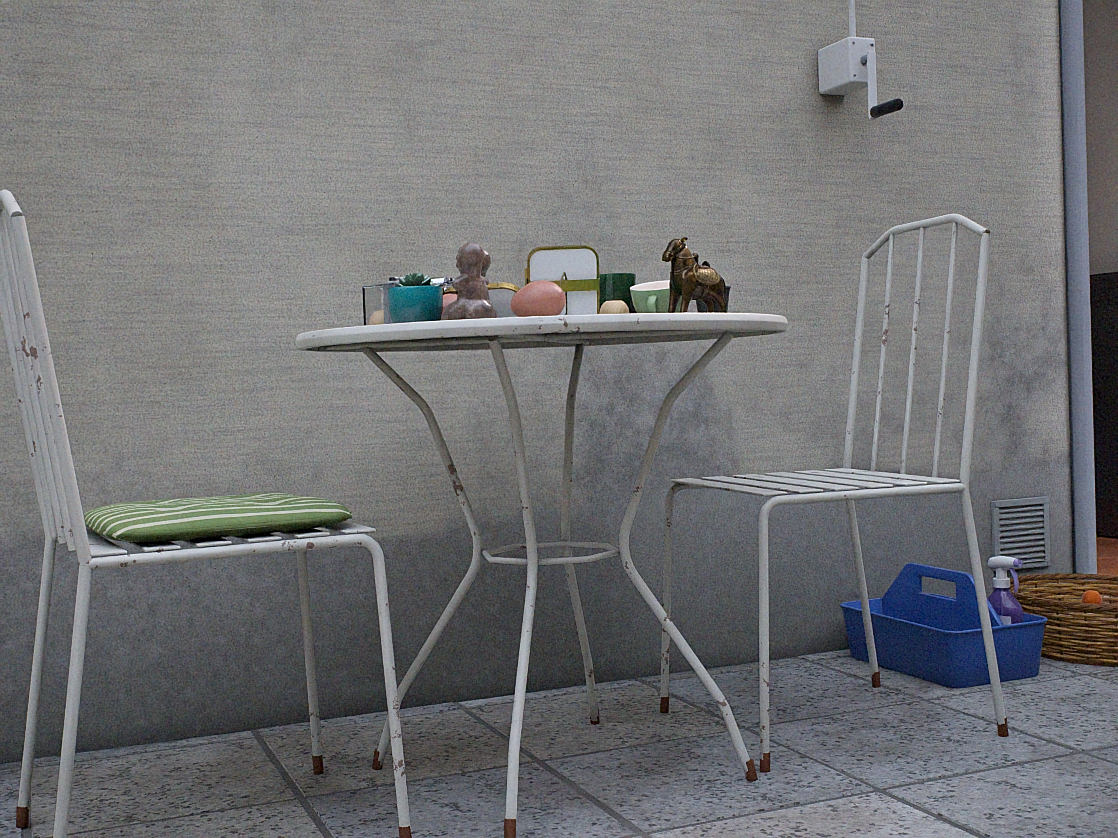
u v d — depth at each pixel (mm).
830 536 2952
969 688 2570
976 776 2019
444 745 2303
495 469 2642
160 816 1973
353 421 2529
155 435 2388
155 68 2380
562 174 2690
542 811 1934
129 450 2371
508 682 2659
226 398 2436
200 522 1700
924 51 3035
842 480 2284
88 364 2342
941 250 3060
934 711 2409
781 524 2902
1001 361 3133
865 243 2978
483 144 2623
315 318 2498
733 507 2855
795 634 2920
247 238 2447
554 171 2683
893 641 2727
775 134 2883
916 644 2655
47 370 1587
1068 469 3217
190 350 2410
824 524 2946
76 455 2336
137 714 2382
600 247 2725
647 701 2561
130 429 2371
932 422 3057
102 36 2344
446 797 2015
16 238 1573
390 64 2548
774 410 2892
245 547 1702
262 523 1728
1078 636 2730
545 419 2682
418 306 1927
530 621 1935
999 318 3129
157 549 1657
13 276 1747
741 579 2865
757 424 2875
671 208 2787
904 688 2591
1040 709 2393
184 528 1685
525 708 2543
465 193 2610
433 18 2580
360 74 2525
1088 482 3238
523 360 2662
